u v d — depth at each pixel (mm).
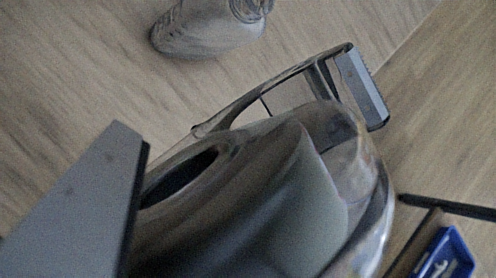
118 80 306
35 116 279
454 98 1972
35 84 278
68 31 288
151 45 318
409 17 468
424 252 1539
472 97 2047
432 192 1907
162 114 324
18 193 275
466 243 1685
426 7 483
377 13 442
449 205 1567
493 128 2149
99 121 300
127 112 310
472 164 2063
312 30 398
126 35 308
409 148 1817
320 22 402
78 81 292
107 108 303
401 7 461
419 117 1845
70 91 290
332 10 410
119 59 306
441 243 1520
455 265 1643
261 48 369
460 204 1538
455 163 1991
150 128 319
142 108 316
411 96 1814
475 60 2051
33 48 277
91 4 295
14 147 273
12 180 273
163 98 324
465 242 1681
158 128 323
